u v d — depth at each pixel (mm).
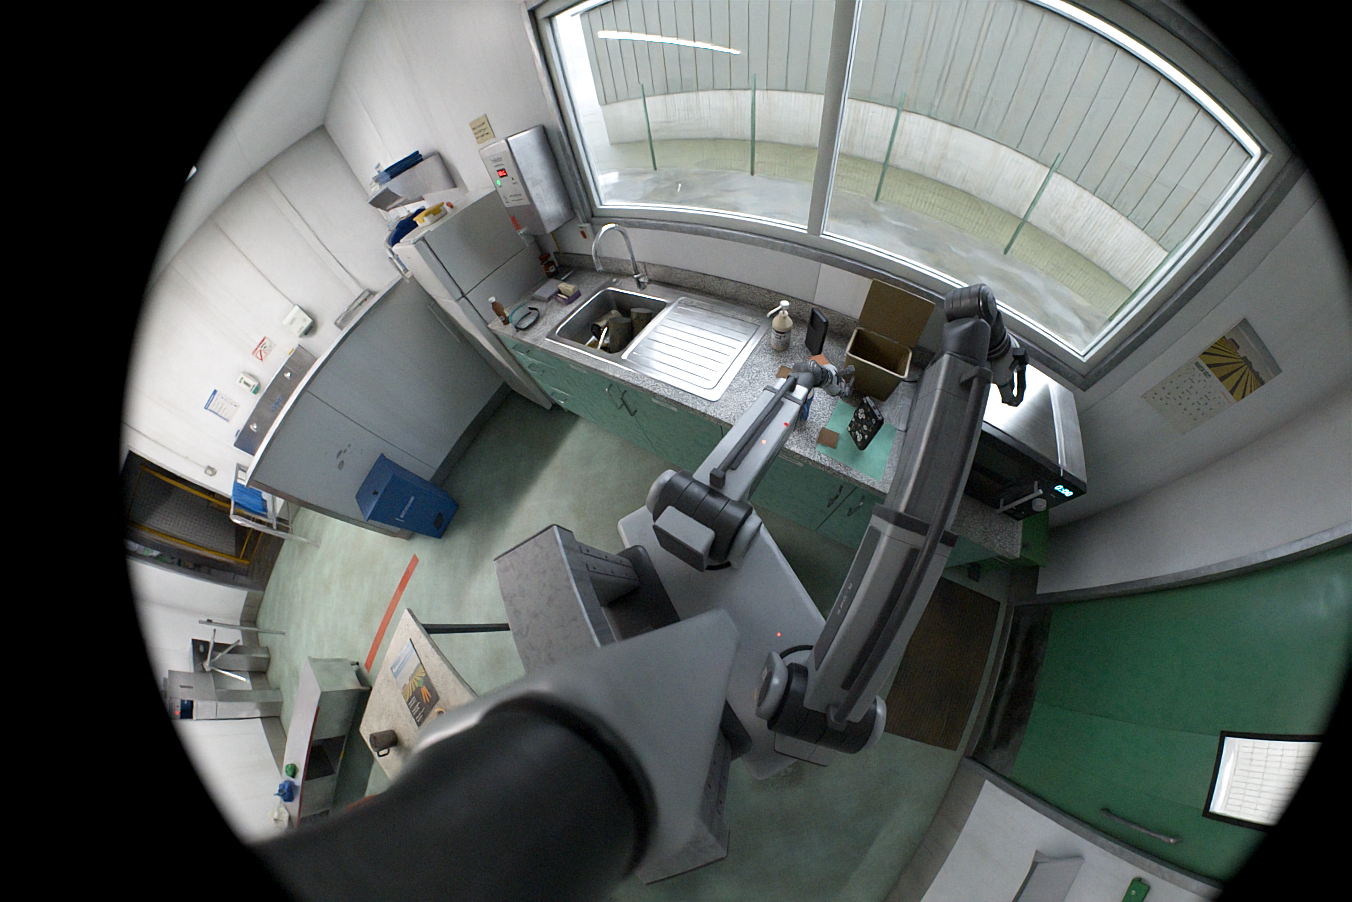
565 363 1178
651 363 1037
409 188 775
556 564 296
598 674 79
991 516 798
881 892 743
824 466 874
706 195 3921
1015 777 765
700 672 170
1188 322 323
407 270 990
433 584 1441
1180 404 462
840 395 847
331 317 1454
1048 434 592
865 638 300
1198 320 296
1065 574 1112
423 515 1406
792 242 887
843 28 291
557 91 546
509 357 1494
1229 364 270
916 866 768
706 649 223
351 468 1039
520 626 264
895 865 826
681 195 3961
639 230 1052
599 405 1447
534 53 393
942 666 1338
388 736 487
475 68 402
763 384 989
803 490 1150
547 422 1990
